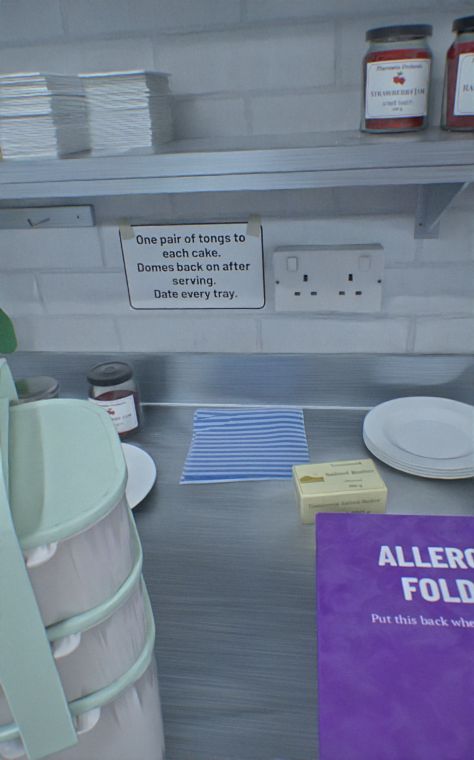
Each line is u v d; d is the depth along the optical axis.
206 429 0.821
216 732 0.428
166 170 0.504
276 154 0.485
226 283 0.814
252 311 0.832
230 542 0.613
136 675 0.343
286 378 0.858
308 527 0.628
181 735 0.427
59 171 0.518
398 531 0.572
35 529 0.275
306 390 0.862
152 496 0.694
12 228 0.810
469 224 0.735
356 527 0.581
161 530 0.637
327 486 0.626
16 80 0.545
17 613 0.268
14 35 0.711
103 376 0.788
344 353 0.835
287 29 0.667
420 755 0.377
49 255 0.837
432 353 0.822
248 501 0.675
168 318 0.856
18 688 0.286
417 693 0.416
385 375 0.832
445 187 0.616
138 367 0.885
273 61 0.684
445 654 0.444
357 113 0.696
